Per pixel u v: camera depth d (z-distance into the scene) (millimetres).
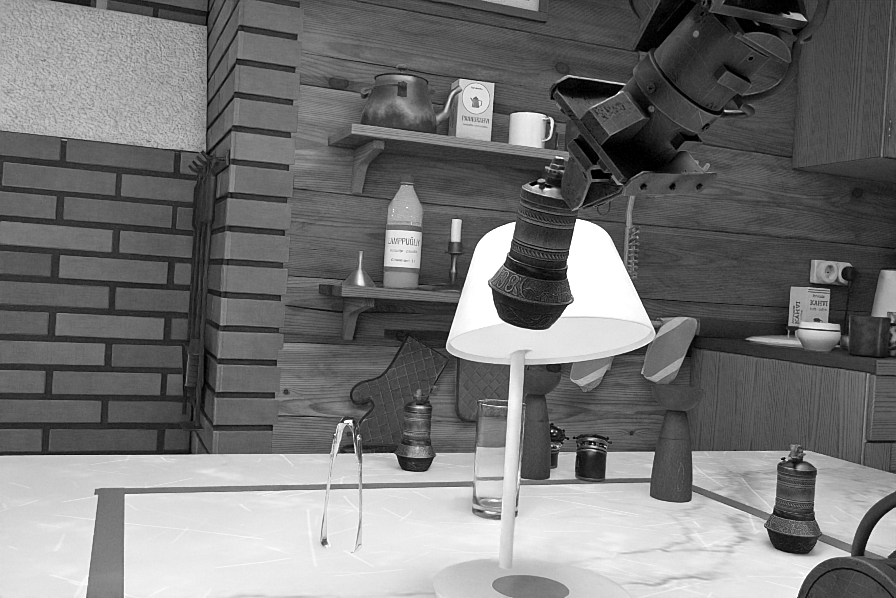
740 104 574
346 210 2031
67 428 2239
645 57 568
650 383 2350
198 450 2182
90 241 2243
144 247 2289
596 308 756
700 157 2389
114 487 1192
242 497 1183
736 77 534
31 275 2196
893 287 2389
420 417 1411
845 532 1203
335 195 2027
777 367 2086
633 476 1489
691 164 626
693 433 2363
